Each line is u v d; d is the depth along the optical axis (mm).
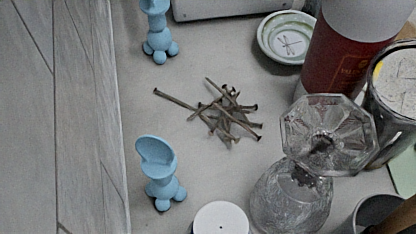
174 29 499
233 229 290
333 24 321
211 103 442
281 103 459
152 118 449
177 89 464
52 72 216
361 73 359
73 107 249
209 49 488
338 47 334
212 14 487
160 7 409
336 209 410
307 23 485
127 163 426
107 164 339
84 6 343
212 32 498
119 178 394
